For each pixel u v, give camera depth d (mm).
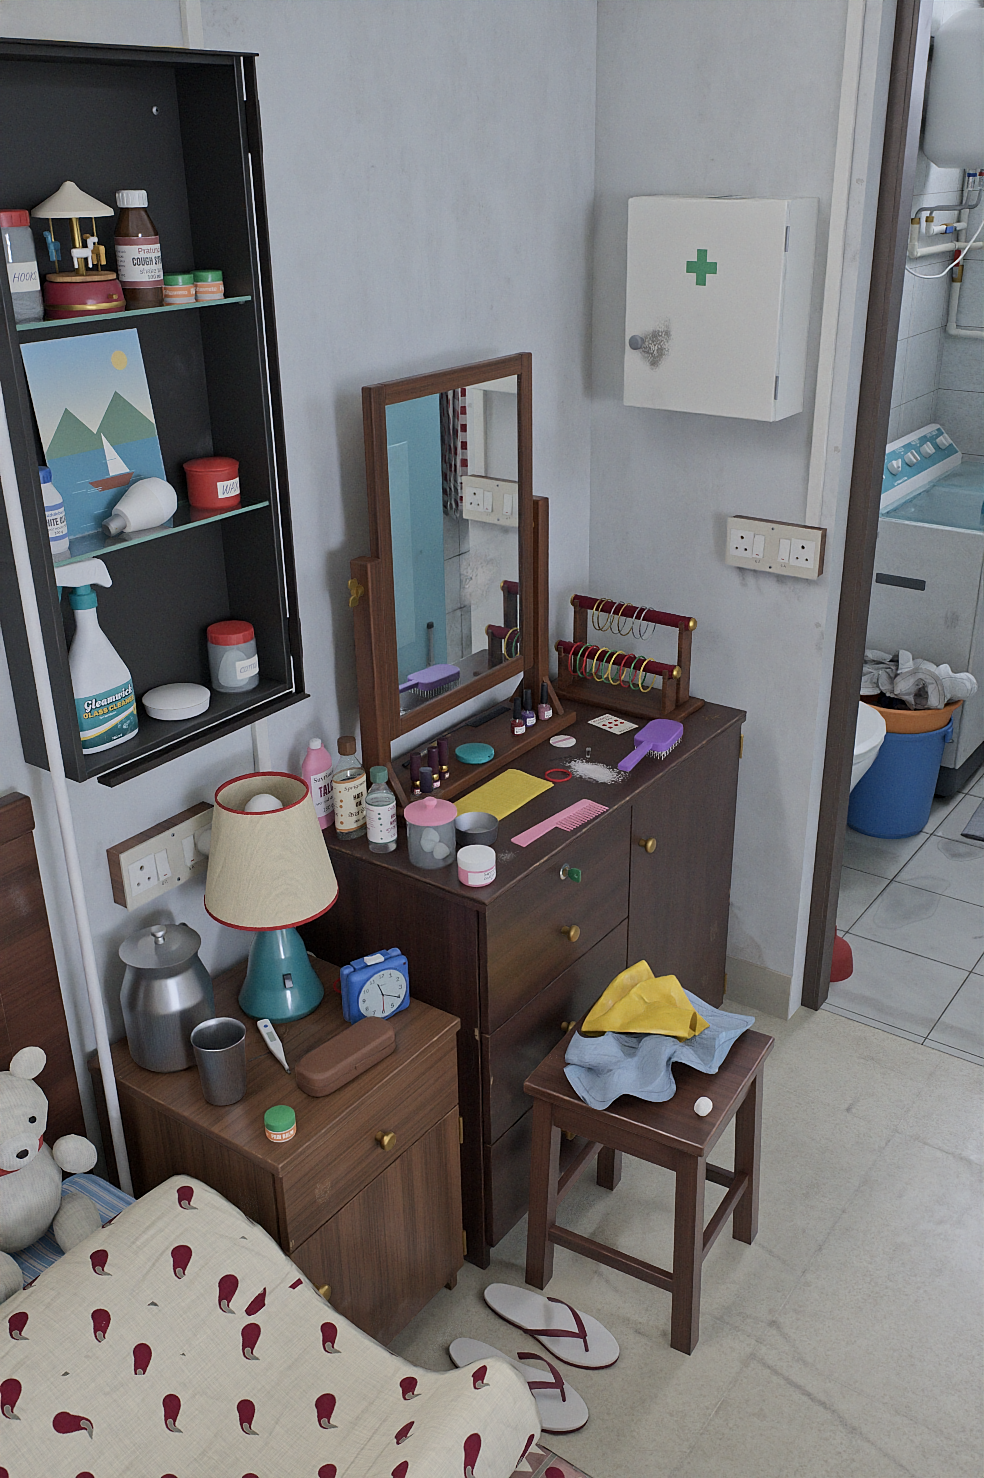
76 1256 1519
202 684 1945
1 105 1494
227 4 1721
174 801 1970
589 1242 2154
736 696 2698
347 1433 1413
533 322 2435
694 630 2702
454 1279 2226
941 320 4229
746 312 2271
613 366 2601
